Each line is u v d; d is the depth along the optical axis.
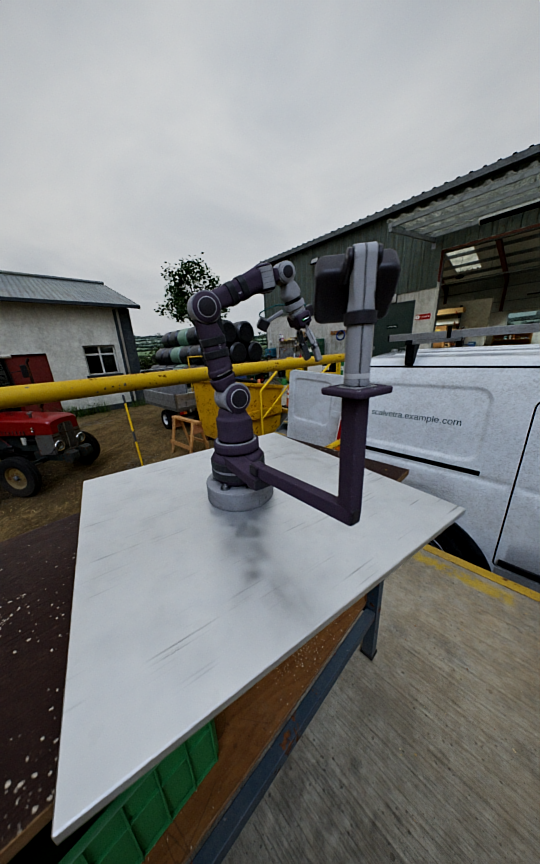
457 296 13.767
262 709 0.676
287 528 0.524
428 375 1.612
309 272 7.871
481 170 4.682
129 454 4.998
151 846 0.488
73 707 0.272
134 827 0.456
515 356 1.380
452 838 0.625
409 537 0.480
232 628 0.341
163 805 0.499
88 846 0.396
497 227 4.823
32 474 3.465
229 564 0.444
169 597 0.390
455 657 0.980
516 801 0.670
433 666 0.957
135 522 0.573
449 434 1.533
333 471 0.750
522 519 1.332
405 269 6.052
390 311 6.509
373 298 0.259
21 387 0.570
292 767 0.746
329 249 7.219
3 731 0.269
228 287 0.497
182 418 4.699
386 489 0.641
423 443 1.635
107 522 0.579
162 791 0.478
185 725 0.254
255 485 0.473
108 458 4.861
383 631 1.083
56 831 0.201
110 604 0.385
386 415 1.791
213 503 0.612
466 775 0.714
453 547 1.634
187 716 0.260
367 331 0.267
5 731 0.269
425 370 1.631
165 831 0.511
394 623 1.112
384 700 0.874
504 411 1.350
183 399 5.783
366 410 0.300
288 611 0.358
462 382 1.484
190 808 0.535
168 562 0.456
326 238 7.065
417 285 5.934
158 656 0.314
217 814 0.527
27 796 0.227
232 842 0.517
